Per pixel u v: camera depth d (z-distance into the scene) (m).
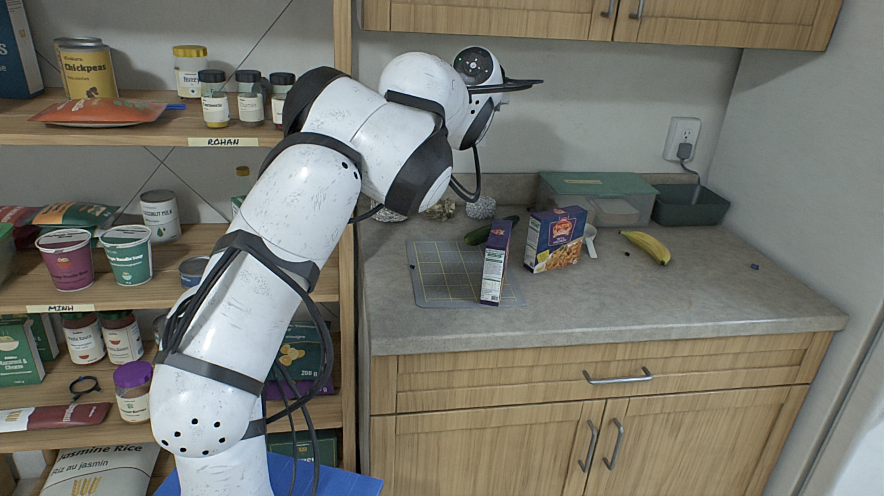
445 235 1.388
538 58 1.450
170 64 1.313
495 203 1.495
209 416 0.573
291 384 0.801
